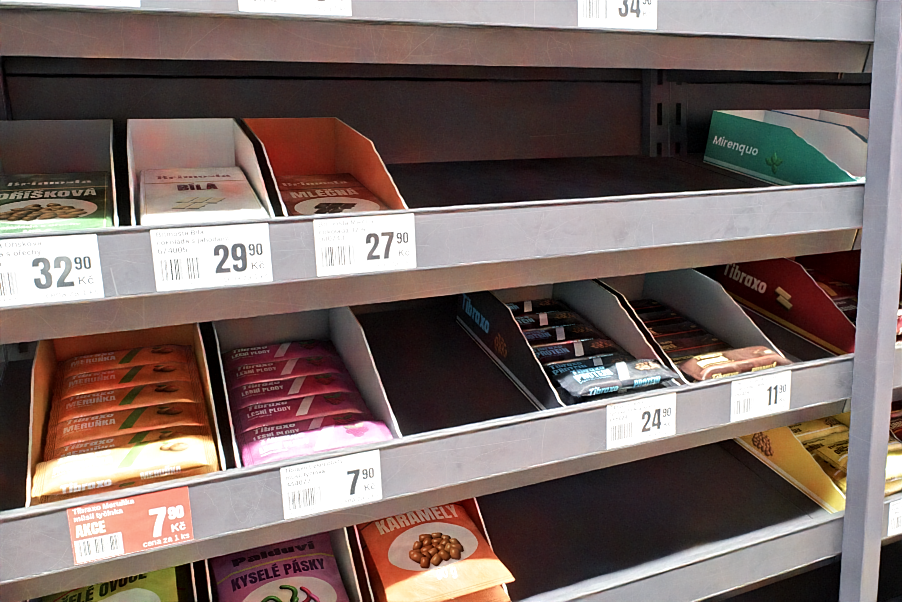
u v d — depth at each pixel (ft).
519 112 2.798
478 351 2.439
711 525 2.479
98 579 1.542
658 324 2.585
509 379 2.273
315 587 1.916
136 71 2.264
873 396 2.227
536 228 1.763
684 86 3.022
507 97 2.769
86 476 1.501
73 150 2.056
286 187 1.963
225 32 1.469
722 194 1.973
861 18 2.075
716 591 2.195
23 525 1.416
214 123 2.180
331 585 1.939
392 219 1.615
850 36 2.069
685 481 2.701
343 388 2.077
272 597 1.874
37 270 1.359
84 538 1.463
